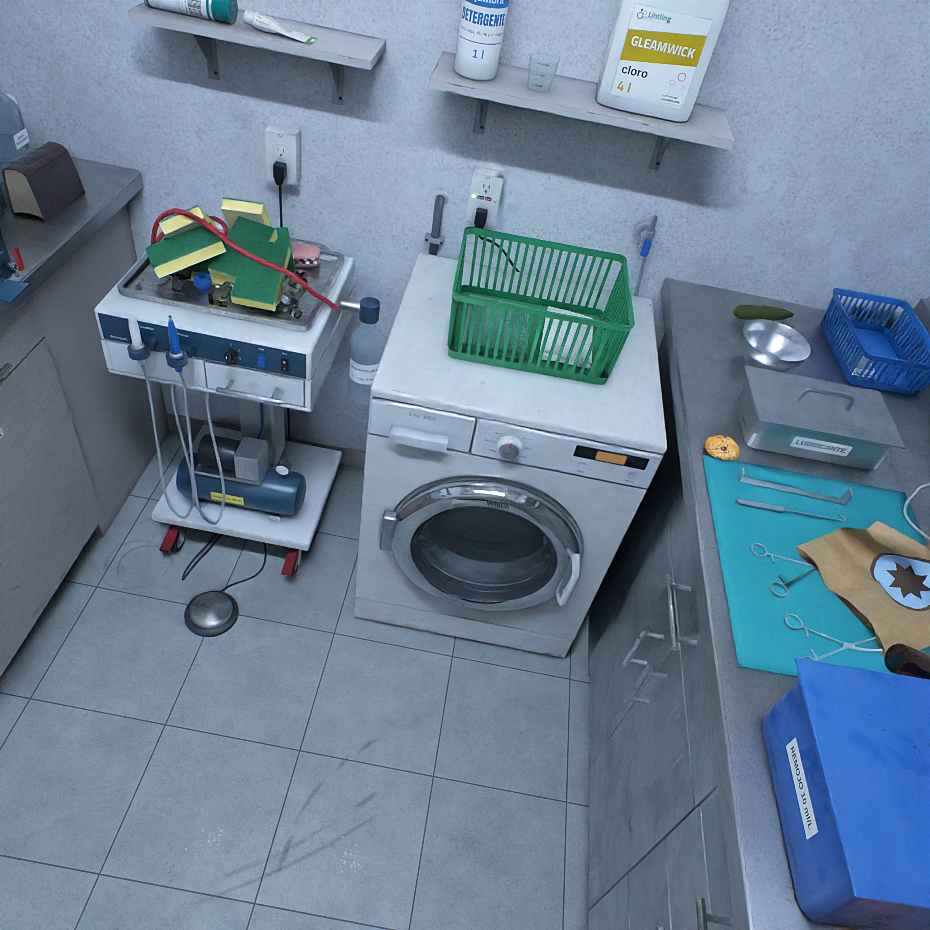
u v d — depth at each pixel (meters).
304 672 1.904
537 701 1.944
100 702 1.772
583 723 1.920
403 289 1.938
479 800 1.743
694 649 1.223
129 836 1.581
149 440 2.283
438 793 1.741
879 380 1.622
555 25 1.464
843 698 0.880
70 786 1.633
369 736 1.812
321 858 1.607
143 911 1.491
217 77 1.614
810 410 1.375
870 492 1.352
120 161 1.788
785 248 1.724
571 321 1.432
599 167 1.649
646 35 1.327
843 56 1.437
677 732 1.225
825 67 1.454
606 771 1.588
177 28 1.419
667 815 1.197
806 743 0.869
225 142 1.720
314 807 1.678
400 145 1.672
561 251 1.629
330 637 1.986
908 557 1.146
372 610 1.986
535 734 1.879
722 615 1.108
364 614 2.005
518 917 1.584
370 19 1.499
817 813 0.824
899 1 1.364
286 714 1.819
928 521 1.325
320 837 1.636
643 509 1.790
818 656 1.077
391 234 1.831
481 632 1.993
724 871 0.965
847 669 0.910
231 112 1.669
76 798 1.618
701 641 1.116
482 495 1.545
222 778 1.692
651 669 1.314
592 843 1.585
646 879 1.233
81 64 1.638
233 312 1.539
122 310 1.514
